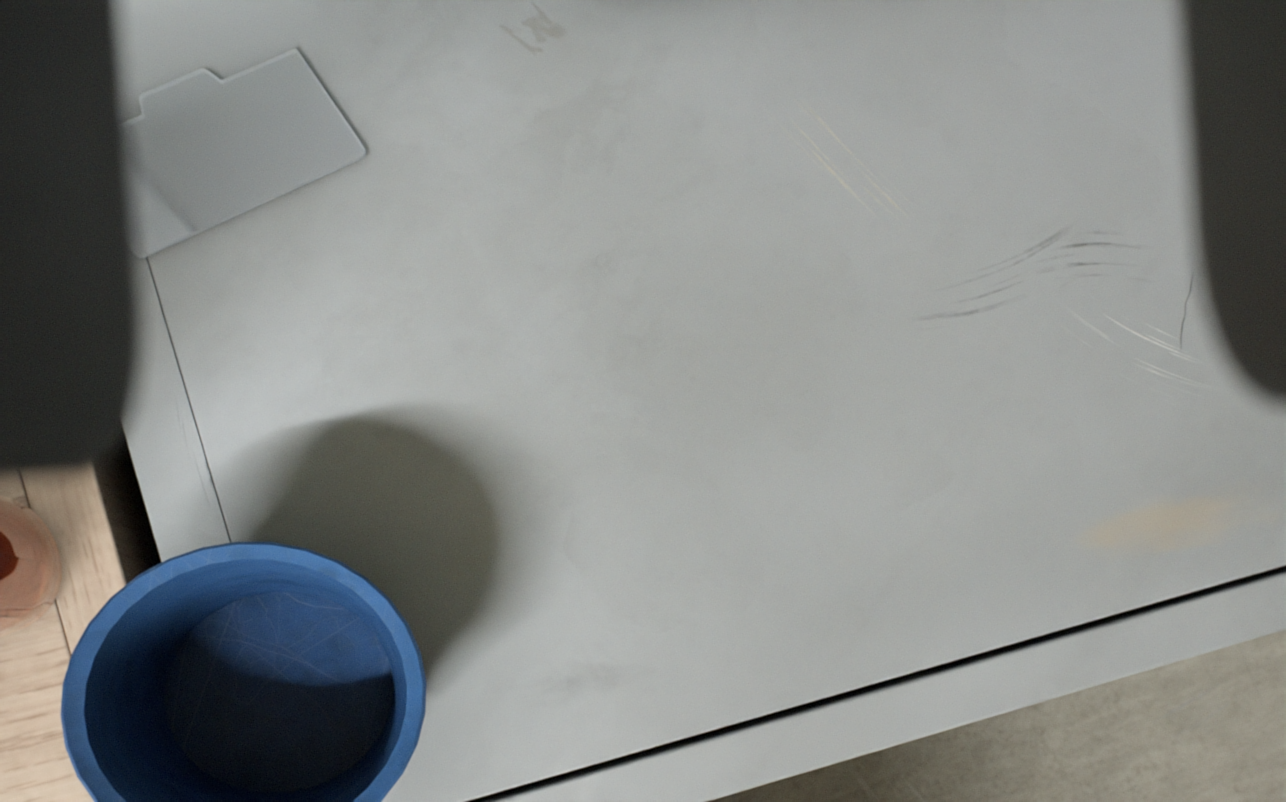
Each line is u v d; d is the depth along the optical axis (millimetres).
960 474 396
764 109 408
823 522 388
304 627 360
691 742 376
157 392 369
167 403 369
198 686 354
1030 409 403
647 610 377
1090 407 406
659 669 375
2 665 352
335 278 381
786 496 388
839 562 387
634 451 384
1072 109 422
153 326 372
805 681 380
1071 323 409
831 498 390
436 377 380
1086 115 422
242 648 357
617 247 394
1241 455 410
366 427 375
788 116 408
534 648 371
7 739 349
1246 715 1236
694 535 382
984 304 407
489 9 401
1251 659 1246
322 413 374
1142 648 397
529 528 376
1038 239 413
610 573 377
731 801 1159
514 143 395
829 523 388
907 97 415
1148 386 409
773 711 377
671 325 392
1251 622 403
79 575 358
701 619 379
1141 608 412
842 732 380
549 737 367
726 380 391
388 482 373
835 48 414
